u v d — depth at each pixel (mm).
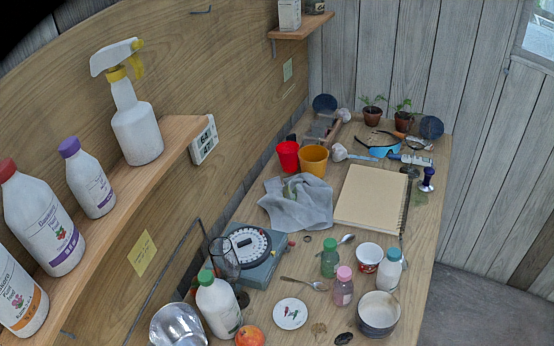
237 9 634
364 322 833
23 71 267
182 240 858
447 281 2023
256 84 903
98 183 437
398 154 1174
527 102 1045
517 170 1344
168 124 588
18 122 307
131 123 452
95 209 464
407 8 885
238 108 872
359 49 1104
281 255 998
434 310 1944
